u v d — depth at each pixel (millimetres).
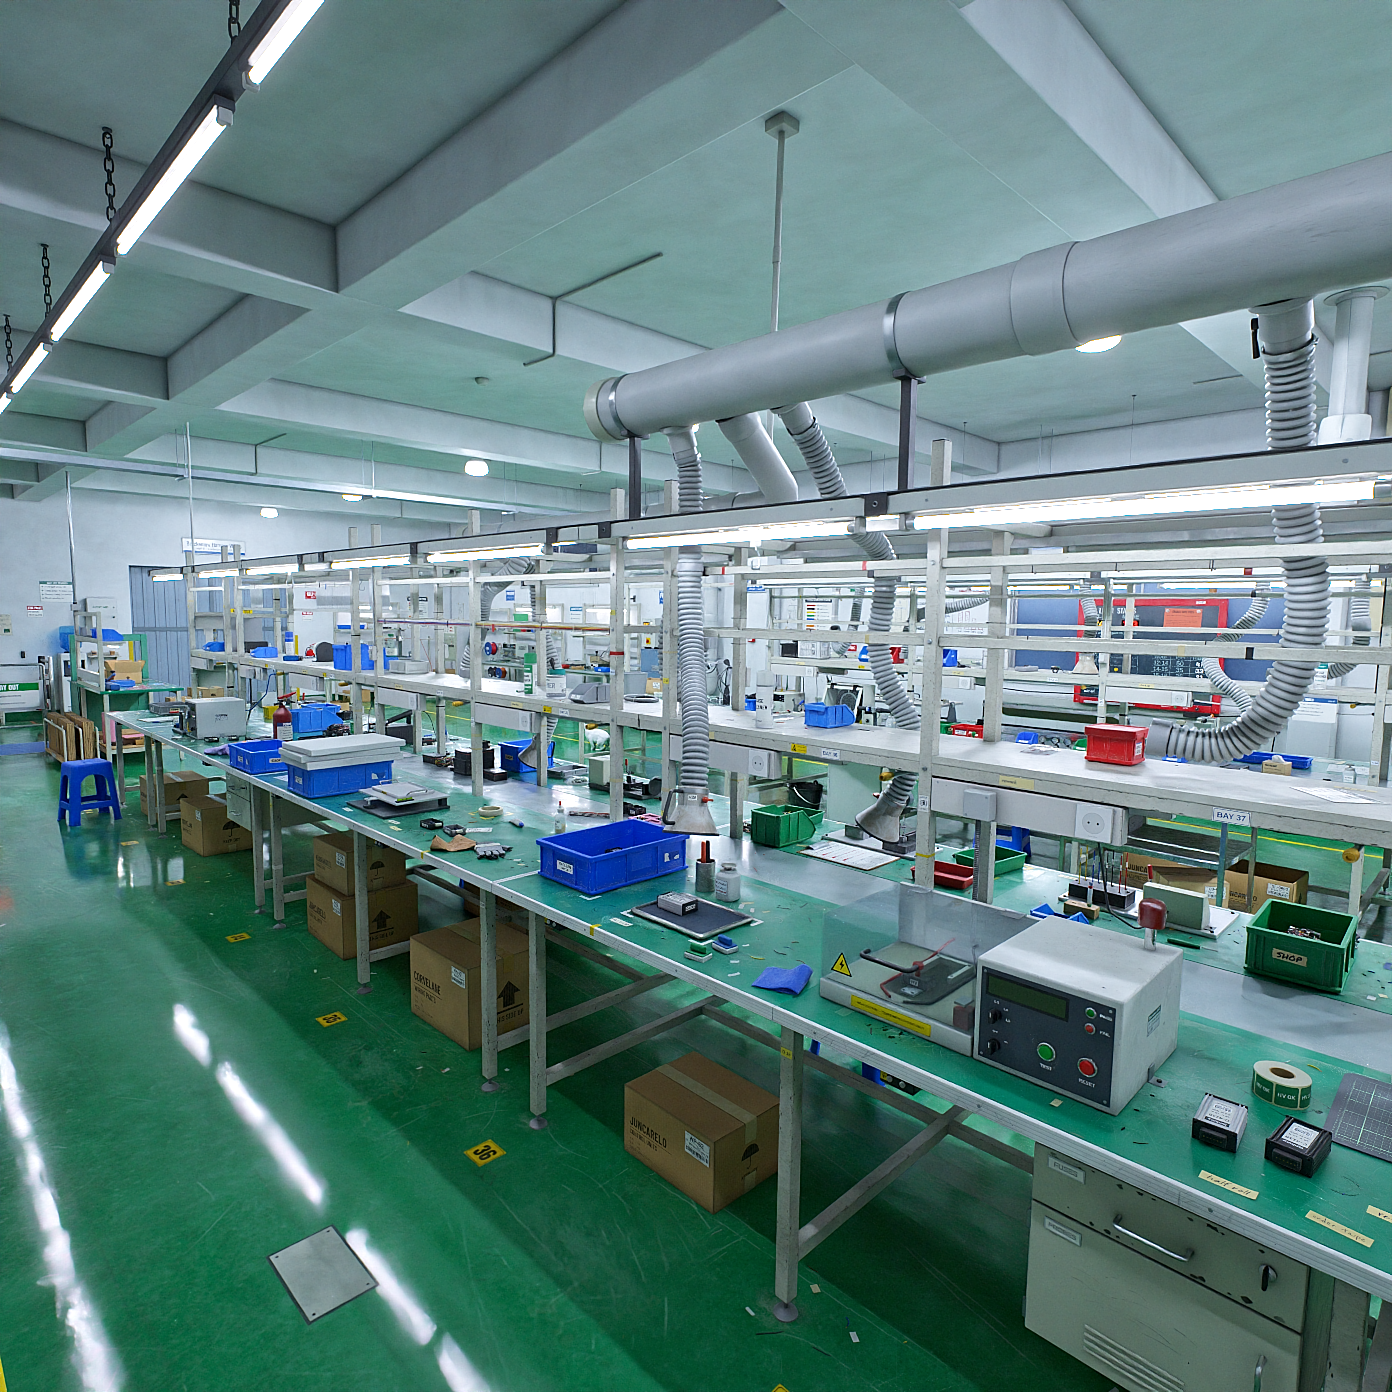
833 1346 1960
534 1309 2053
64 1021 3440
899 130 3084
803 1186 2506
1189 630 5061
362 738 4258
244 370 5266
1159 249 1611
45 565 12232
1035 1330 1578
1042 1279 1562
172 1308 2042
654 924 2418
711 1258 2222
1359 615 4627
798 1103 1988
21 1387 1832
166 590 13560
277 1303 2061
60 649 12433
